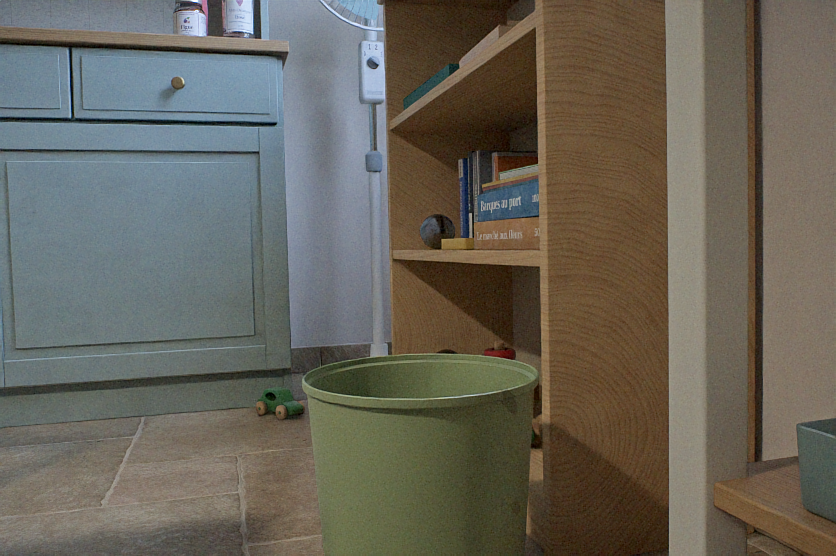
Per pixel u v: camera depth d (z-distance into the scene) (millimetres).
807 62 799
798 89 813
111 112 1537
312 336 2133
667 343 837
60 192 1513
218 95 1598
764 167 870
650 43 814
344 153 2139
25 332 1504
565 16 781
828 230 780
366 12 1825
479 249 1091
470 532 553
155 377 1603
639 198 817
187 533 932
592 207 800
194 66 1581
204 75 1588
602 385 813
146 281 1572
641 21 809
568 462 804
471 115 1348
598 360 810
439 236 1363
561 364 797
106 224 1543
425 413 534
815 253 799
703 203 514
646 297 826
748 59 855
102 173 1536
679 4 528
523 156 1322
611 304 812
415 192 1525
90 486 1127
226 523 964
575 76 787
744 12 517
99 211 1538
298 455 1277
